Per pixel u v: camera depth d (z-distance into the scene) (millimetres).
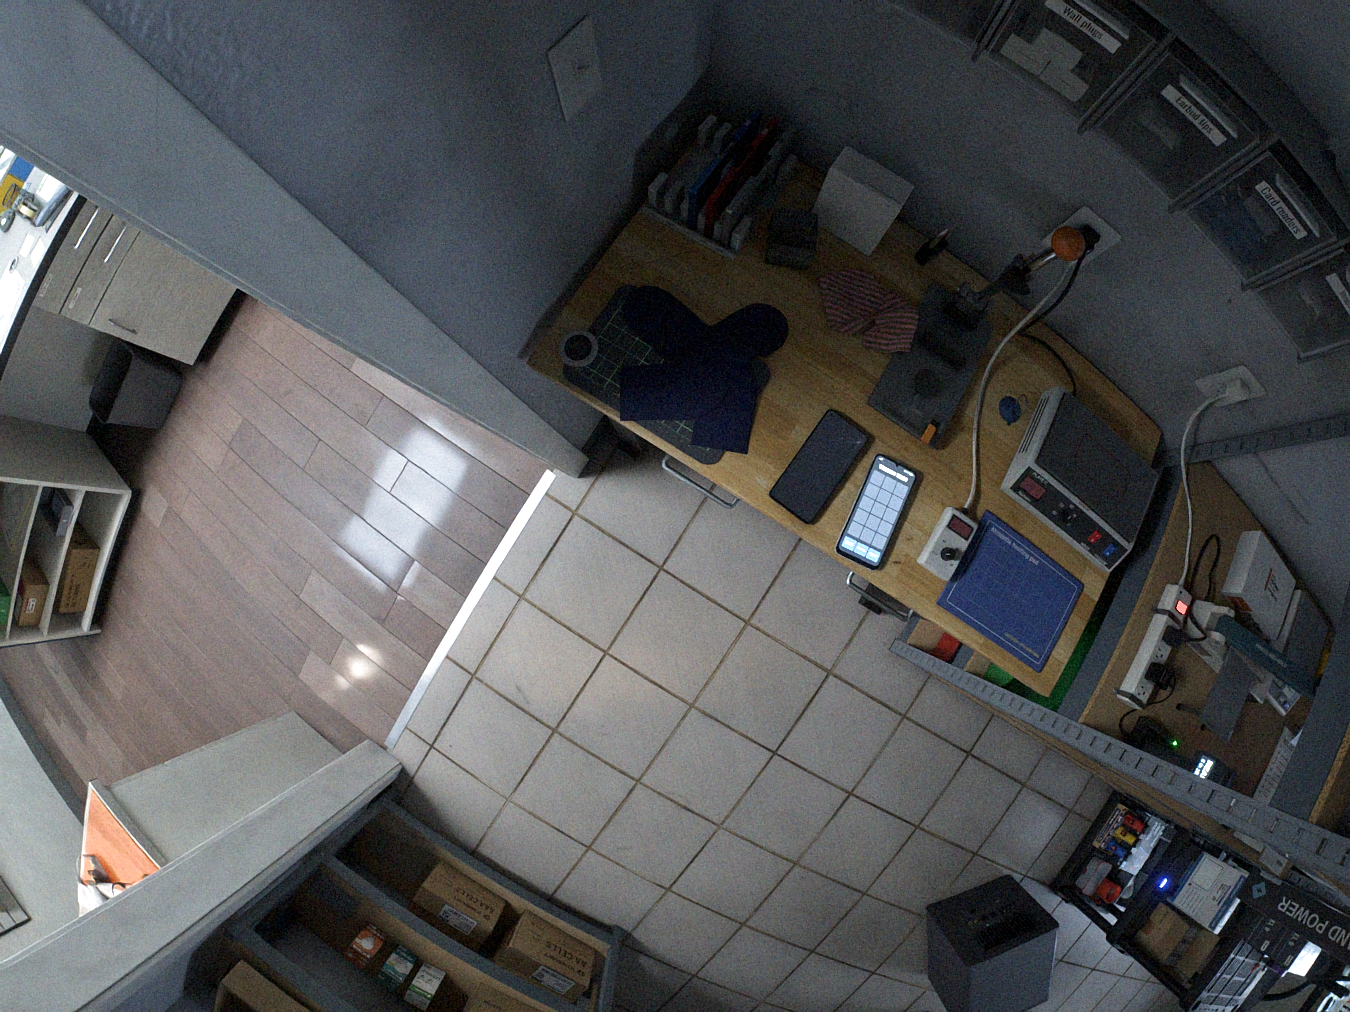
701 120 881
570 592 1669
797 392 830
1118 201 518
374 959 1093
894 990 1530
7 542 1156
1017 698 941
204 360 1755
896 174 760
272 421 1728
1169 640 696
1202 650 702
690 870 1594
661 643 1653
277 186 281
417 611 1671
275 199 286
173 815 902
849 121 712
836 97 679
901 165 735
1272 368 501
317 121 287
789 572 1661
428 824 1617
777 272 844
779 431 826
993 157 606
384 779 1502
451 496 1695
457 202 491
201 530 1705
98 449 1633
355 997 984
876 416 825
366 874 1473
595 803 1618
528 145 527
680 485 1686
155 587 1693
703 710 1636
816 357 833
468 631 1664
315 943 1075
